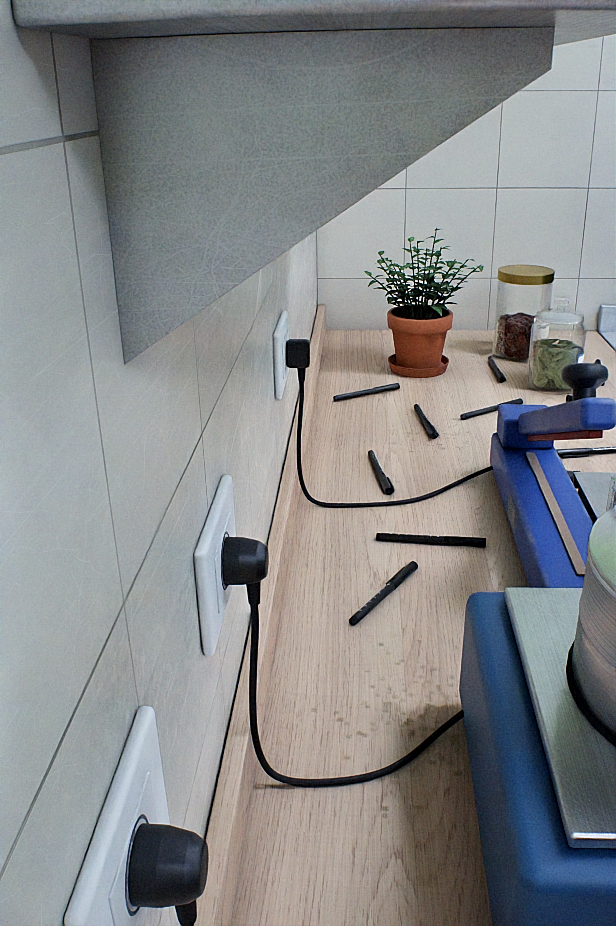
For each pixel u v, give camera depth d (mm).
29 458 267
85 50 312
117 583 366
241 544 586
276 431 1040
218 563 568
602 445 1305
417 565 980
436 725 747
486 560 1002
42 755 278
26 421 264
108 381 350
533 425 1025
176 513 482
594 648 535
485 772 587
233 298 685
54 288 287
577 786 494
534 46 306
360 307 1928
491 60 309
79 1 241
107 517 351
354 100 319
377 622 893
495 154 1763
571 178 1772
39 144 270
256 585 600
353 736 737
